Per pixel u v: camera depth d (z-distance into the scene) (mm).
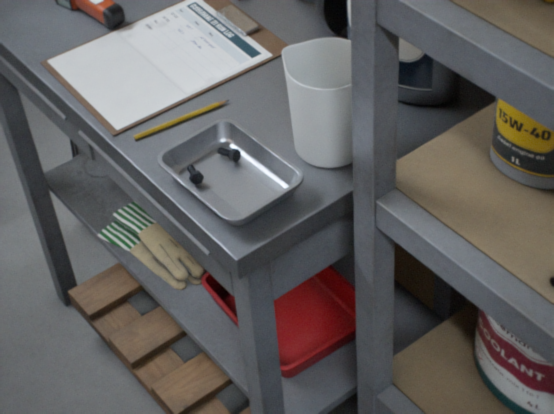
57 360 2298
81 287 2250
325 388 1757
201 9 1708
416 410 1525
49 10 1739
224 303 1840
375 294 1390
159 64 1608
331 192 1384
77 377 2262
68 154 2792
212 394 2041
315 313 1871
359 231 1332
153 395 2068
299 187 1396
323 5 1584
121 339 2140
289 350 1815
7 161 2787
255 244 1325
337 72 1428
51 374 2273
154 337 2137
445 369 1573
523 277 1165
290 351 1814
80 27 1699
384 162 1237
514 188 1266
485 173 1288
